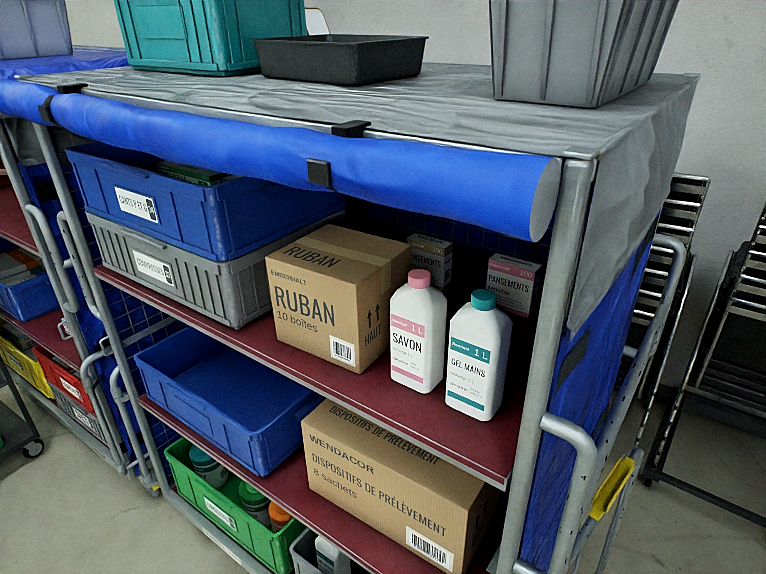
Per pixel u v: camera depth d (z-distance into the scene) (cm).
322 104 77.8
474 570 110.5
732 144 195.6
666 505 203.1
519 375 94.8
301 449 141.6
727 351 169.4
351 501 120.4
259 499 160.2
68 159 128.9
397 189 53.4
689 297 228.1
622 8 62.2
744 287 154.0
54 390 215.1
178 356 166.5
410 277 82.6
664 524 195.8
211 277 105.4
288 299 98.2
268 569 158.1
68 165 129.9
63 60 146.2
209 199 94.5
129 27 119.9
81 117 88.8
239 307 107.5
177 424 151.0
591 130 58.8
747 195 199.6
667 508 201.9
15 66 128.9
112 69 129.3
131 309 154.6
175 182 97.7
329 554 142.4
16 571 183.7
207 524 172.4
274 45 102.0
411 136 58.6
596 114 67.4
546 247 133.4
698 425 241.1
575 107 72.0
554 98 72.5
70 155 120.1
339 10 272.4
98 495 211.7
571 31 66.9
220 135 68.7
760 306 152.9
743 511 184.3
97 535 195.6
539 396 62.6
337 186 59.5
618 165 56.5
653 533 192.5
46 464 226.7
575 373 79.0
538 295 120.9
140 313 157.5
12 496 212.1
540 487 83.0
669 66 197.0
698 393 243.9
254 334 108.3
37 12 158.3
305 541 146.3
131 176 106.9
